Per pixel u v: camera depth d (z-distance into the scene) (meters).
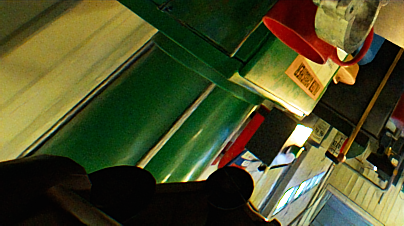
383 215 7.788
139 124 0.410
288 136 0.557
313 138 1.560
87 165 0.376
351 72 1.015
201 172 0.563
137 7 0.407
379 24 0.311
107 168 0.054
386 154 2.254
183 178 0.468
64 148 0.383
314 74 0.612
